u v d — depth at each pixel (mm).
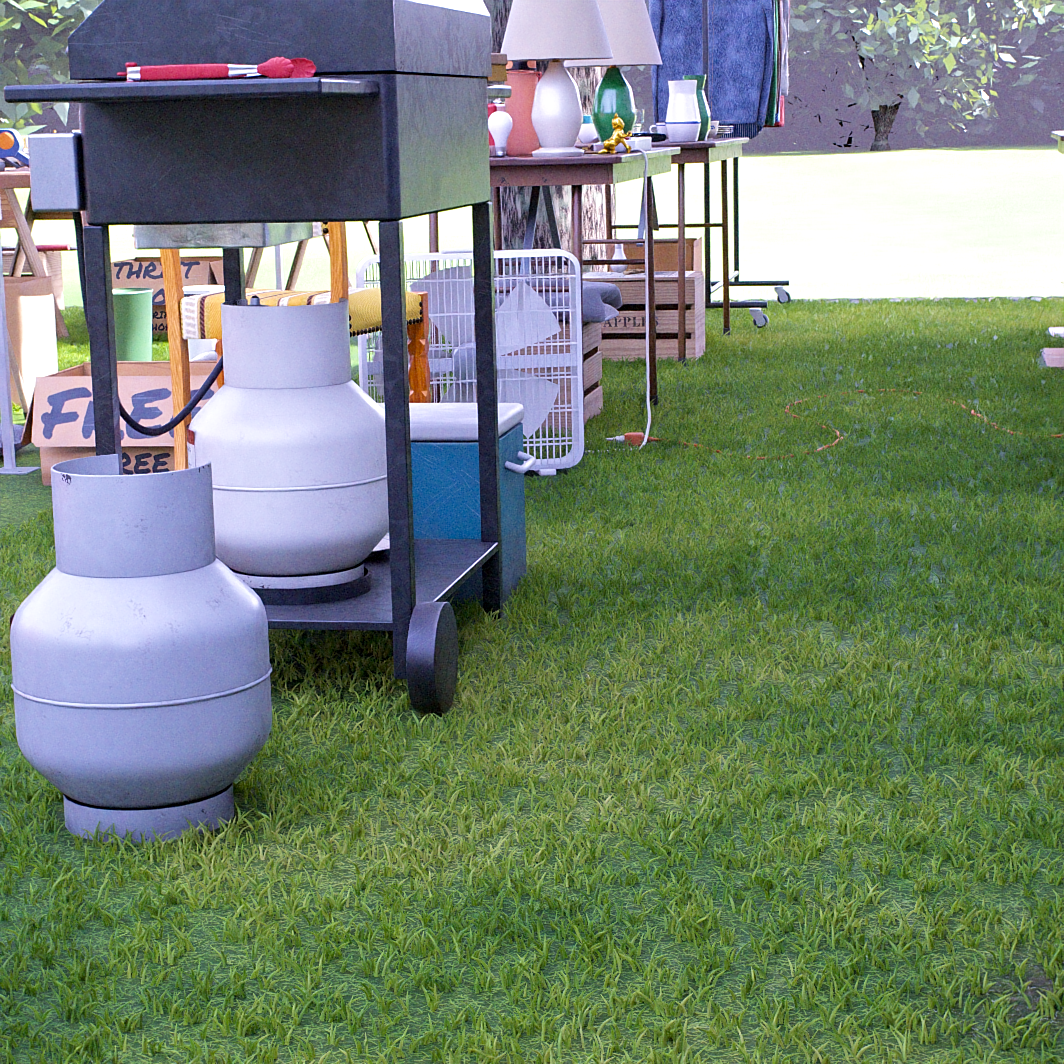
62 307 10851
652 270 6773
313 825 2809
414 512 4081
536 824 2796
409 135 3311
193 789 2792
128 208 3319
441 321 5549
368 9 3203
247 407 3438
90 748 2731
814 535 4601
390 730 3209
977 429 6103
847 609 3951
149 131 3293
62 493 2766
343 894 2556
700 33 9289
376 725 3294
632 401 6881
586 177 5677
